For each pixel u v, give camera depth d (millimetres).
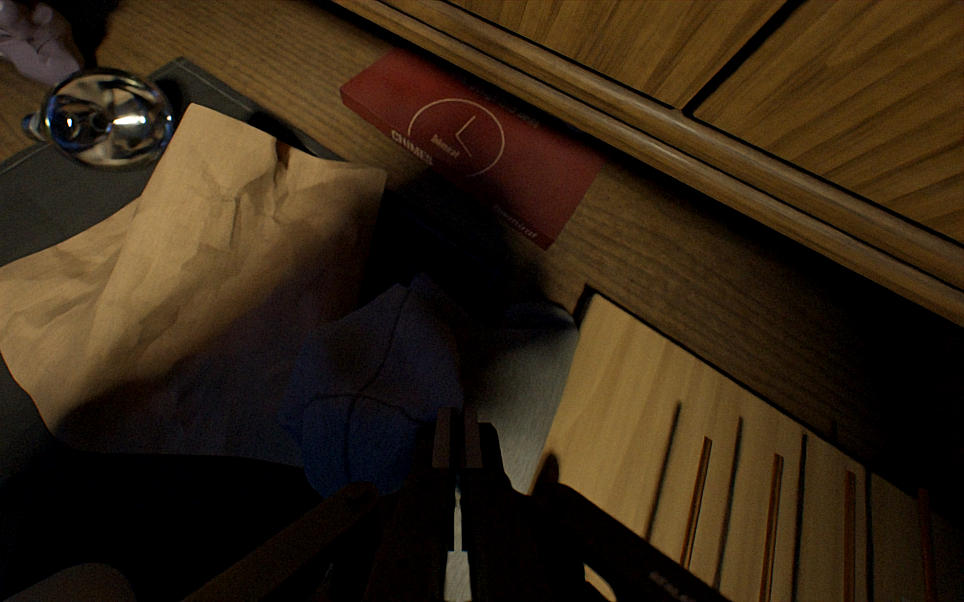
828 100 98
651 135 139
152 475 197
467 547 101
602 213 310
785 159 115
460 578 166
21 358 198
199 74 353
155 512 189
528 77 154
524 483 183
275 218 274
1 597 167
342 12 424
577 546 86
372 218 283
